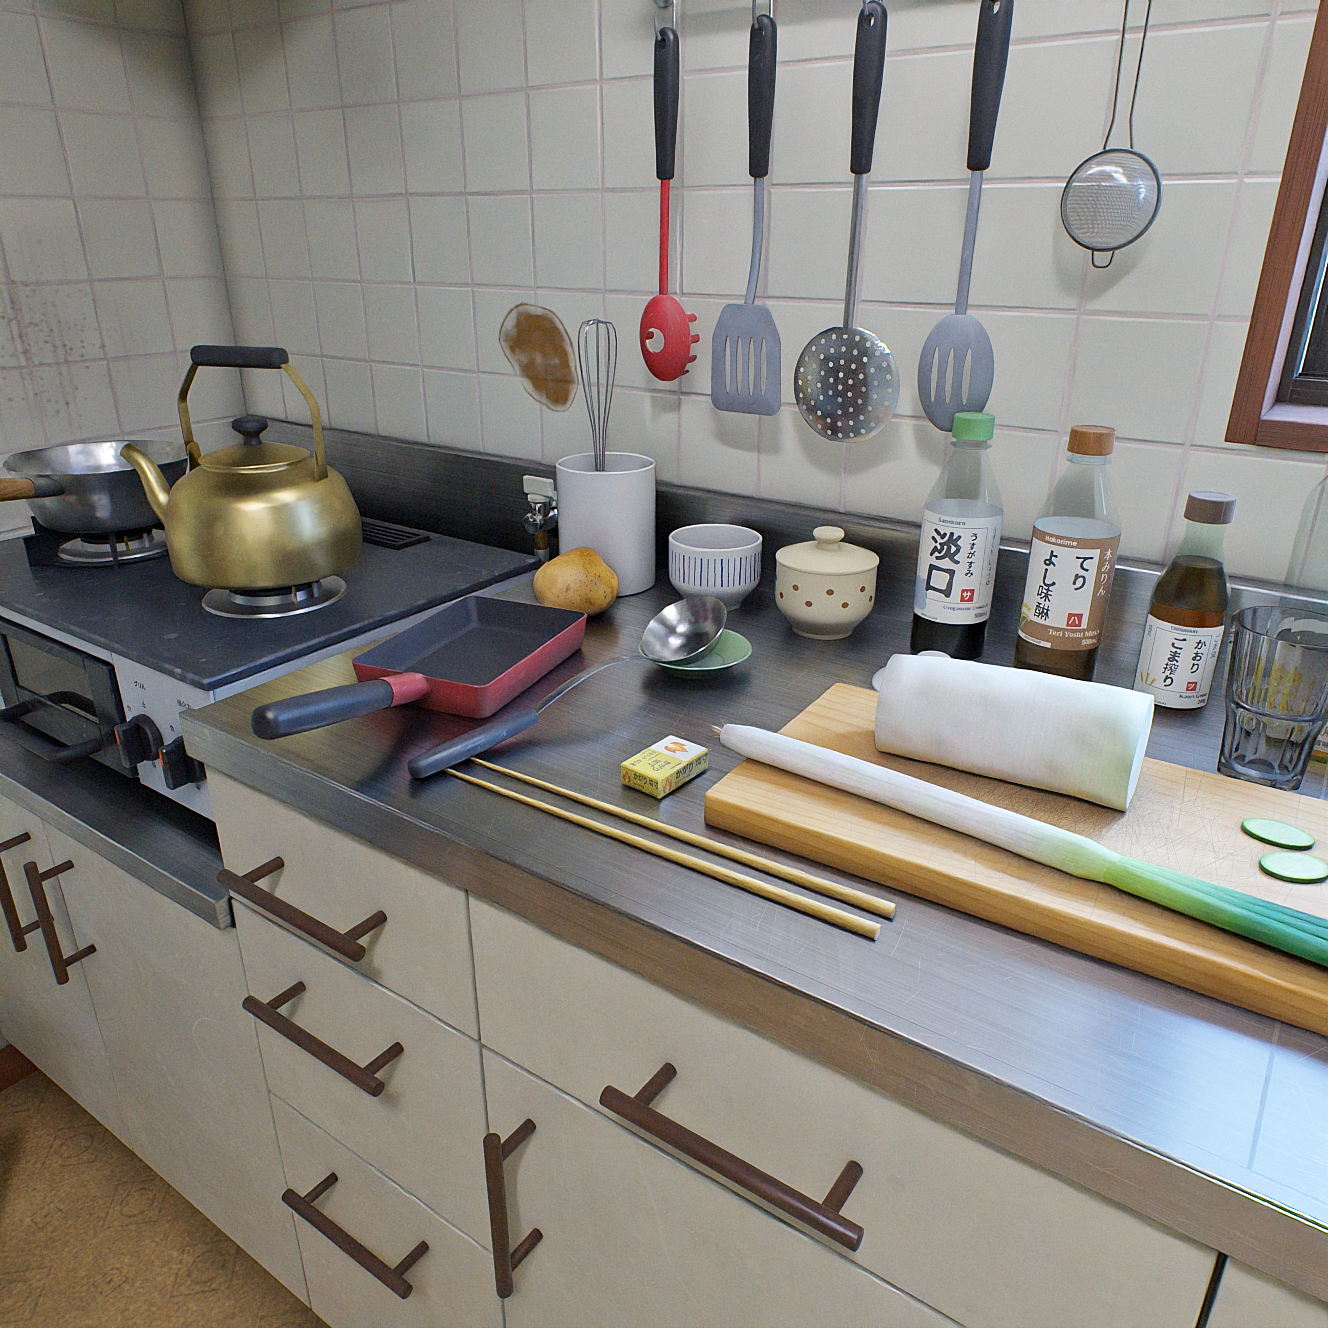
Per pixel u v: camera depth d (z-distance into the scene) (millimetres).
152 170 1358
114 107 1302
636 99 1008
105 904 1053
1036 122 813
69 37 1243
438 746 719
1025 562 909
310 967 832
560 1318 779
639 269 1068
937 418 874
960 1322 533
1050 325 856
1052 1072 461
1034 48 798
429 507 1358
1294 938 492
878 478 989
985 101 773
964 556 847
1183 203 774
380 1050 808
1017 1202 486
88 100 1276
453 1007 724
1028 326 866
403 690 764
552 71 1052
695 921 562
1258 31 716
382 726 781
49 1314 1168
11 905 1116
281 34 1255
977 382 842
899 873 583
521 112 1090
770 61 861
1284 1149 423
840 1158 546
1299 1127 433
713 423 1077
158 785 992
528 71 1069
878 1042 488
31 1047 1386
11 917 1120
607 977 611
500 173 1132
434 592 1076
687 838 632
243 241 1423
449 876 653
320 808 718
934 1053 471
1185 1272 444
